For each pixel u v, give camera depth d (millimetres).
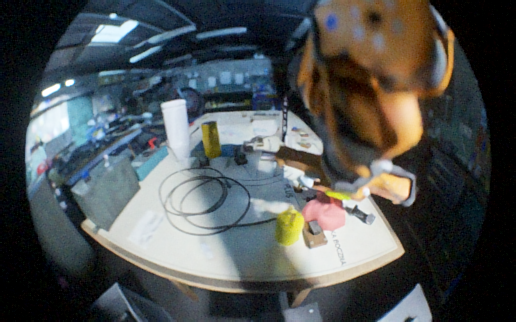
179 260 175
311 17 64
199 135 691
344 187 115
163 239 204
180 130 358
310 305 549
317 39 66
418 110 920
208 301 589
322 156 135
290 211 198
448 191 351
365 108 58
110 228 186
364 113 61
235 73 3919
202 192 325
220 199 300
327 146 90
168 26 2843
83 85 1879
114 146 976
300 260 183
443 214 525
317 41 66
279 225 191
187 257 183
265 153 497
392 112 50
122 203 242
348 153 84
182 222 245
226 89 4162
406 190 113
